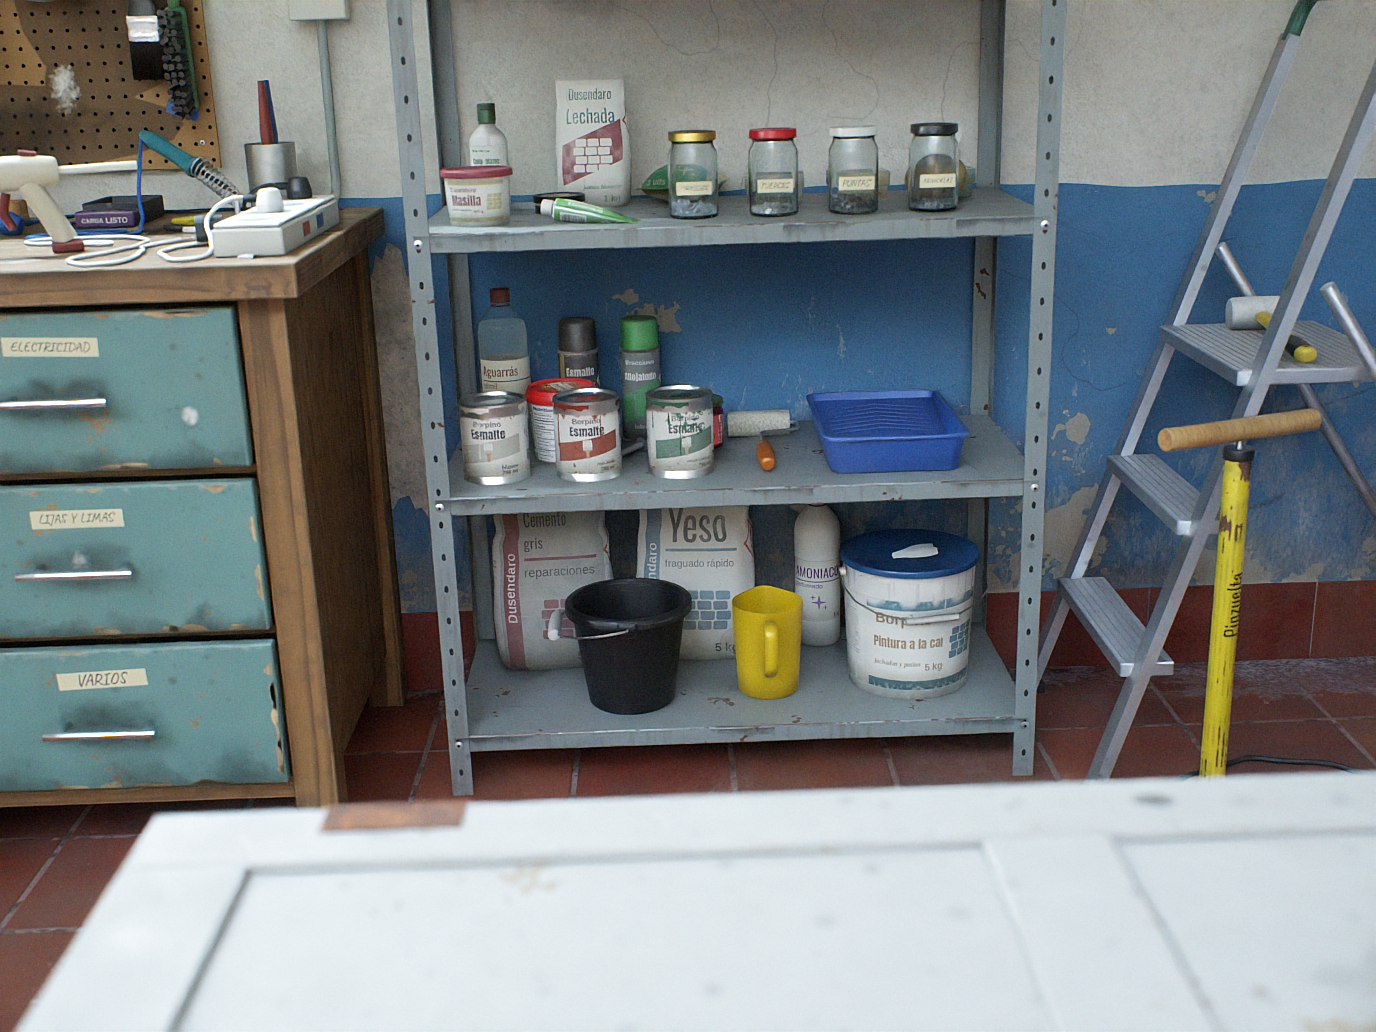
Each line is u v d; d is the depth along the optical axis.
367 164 2.477
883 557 2.413
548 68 2.439
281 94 2.442
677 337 2.573
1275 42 2.450
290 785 2.158
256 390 1.976
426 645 2.728
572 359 2.447
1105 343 2.592
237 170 2.476
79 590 2.032
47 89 2.409
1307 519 2.695
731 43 2.433
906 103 2.466
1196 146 2.497
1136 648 2.294
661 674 2.379
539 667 2.568
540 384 2.418
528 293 2.546
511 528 2.503
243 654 2.064
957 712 2.367
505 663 2.570
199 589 2.035
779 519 2.674
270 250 1.932
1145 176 2.509
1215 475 2.147
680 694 2.461
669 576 2.548
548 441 2.377
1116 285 2.563
